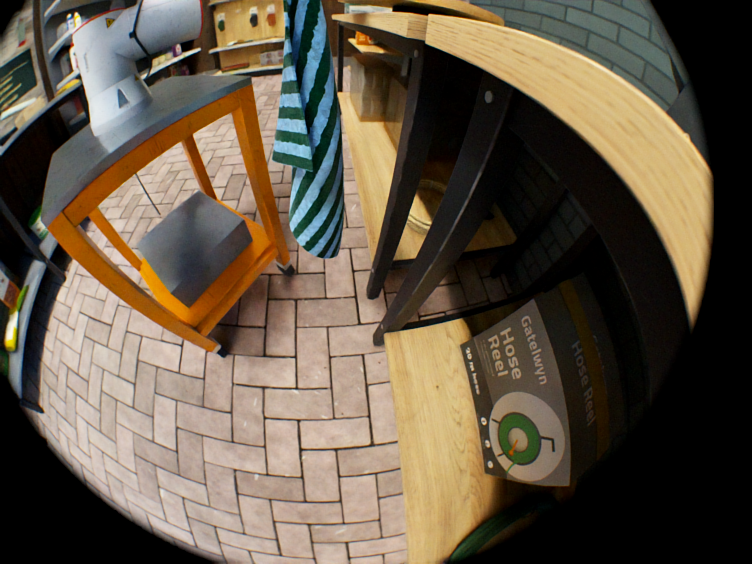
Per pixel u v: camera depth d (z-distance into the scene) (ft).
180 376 1.741
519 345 0.910
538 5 1.266
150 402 1.393
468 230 0.766
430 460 0.896
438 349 1.573
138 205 3.575
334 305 2.528
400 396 1.325
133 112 0.938
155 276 1.872
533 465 0.346
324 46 0.790
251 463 1.179
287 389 1.840
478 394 1.162
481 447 0.878
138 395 1.398
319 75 0.855
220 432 1.380
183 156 4.710
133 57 0.824
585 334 0.641
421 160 1.222
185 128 0.993
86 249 0.640
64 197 0.495
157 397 1.471
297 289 2.654
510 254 2.325
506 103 0.427
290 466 1.214
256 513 0.676
